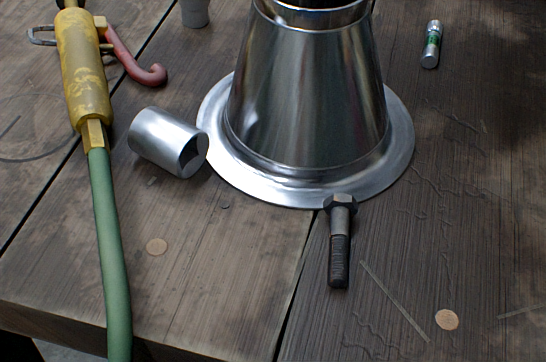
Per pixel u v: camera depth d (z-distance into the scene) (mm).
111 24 498
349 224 354
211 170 393
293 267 344
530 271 347
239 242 355
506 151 413
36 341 1263
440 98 449
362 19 357
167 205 372
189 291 331
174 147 363
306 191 380
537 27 517
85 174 386
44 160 393
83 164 392
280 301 329
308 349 310
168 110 430
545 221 373
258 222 365
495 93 455
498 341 317
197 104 436
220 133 411
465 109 441
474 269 347
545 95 455
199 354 308
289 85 358
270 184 382
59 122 417
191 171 387
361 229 364
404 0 538
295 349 310
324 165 375
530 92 457
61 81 447
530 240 362
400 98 447
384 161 399
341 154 375
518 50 493
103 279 313
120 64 463
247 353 308
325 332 317
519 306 332
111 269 313
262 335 315
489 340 317
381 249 354
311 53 350
